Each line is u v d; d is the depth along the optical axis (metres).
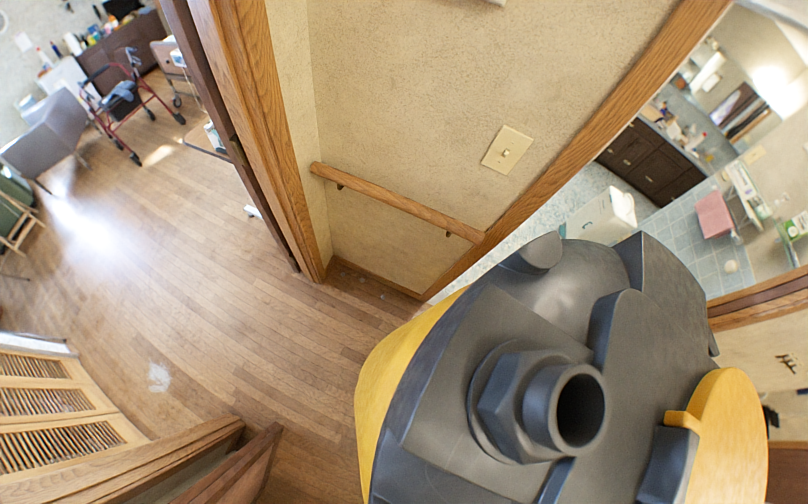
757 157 0.454
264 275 1.491
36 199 1.555
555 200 1.974
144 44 2.189
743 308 0.361
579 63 0.271
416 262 1.117
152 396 1.098
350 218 1.041
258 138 0.503
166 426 1.040
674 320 0.306
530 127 0.408
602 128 0.319
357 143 0.660
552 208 1.928
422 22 0.335
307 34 0.423
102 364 1.110
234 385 1.204
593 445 0.149
